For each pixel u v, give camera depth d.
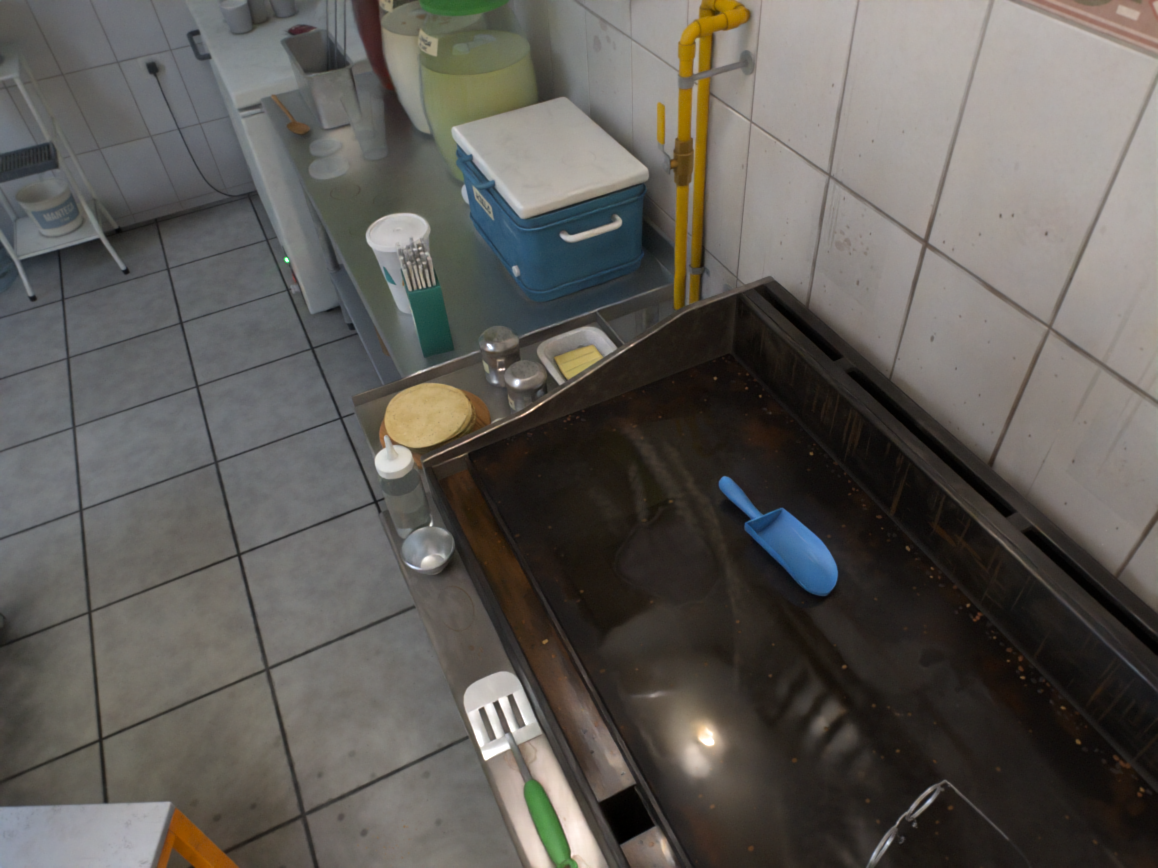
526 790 1.013
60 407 2.878
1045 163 0.894
